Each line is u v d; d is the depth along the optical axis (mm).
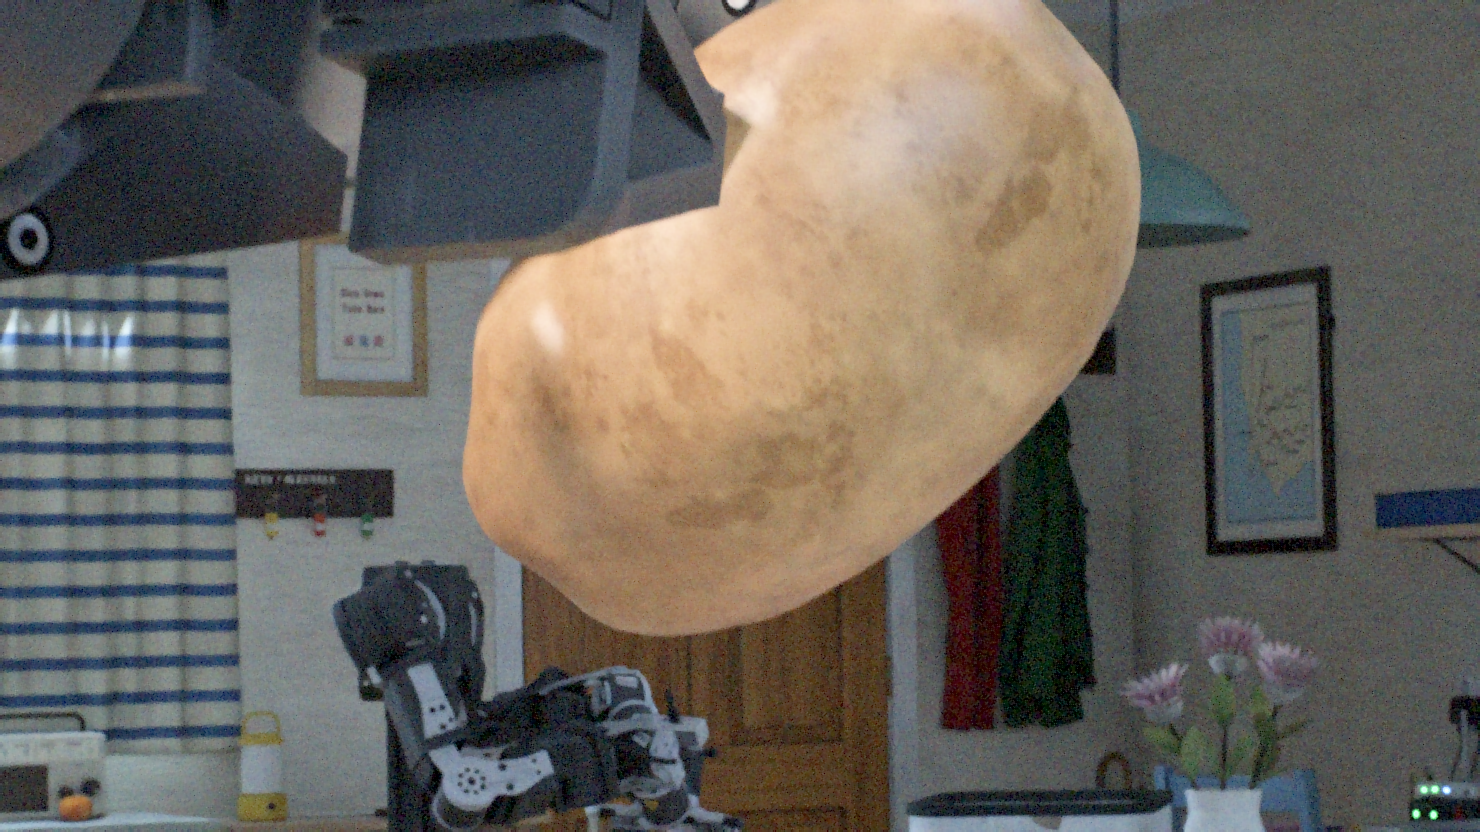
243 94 469
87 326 7691
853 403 493
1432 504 7561
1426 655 8011
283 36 517
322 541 8004
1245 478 8556
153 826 7333
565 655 8253
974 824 4927
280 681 7942
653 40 428
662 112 441
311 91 515
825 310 488
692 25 595
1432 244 8007
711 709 8413
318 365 8016
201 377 7803
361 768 8016
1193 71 8760
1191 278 8759
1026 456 8708
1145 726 8901
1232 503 8597
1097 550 8913
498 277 8214
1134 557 8947
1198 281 8735
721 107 487
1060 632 8634
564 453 501
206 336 7802
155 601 7747
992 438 511
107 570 7697
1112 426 8952
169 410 7752
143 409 7747
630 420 494
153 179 458
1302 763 8378
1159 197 4890
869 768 8592
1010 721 8719
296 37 516
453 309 8175
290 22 517
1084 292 505
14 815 7412
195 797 7841
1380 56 8165
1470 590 7889
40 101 371
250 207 469
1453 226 7948
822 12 496
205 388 7800
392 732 4473
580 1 367
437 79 381
